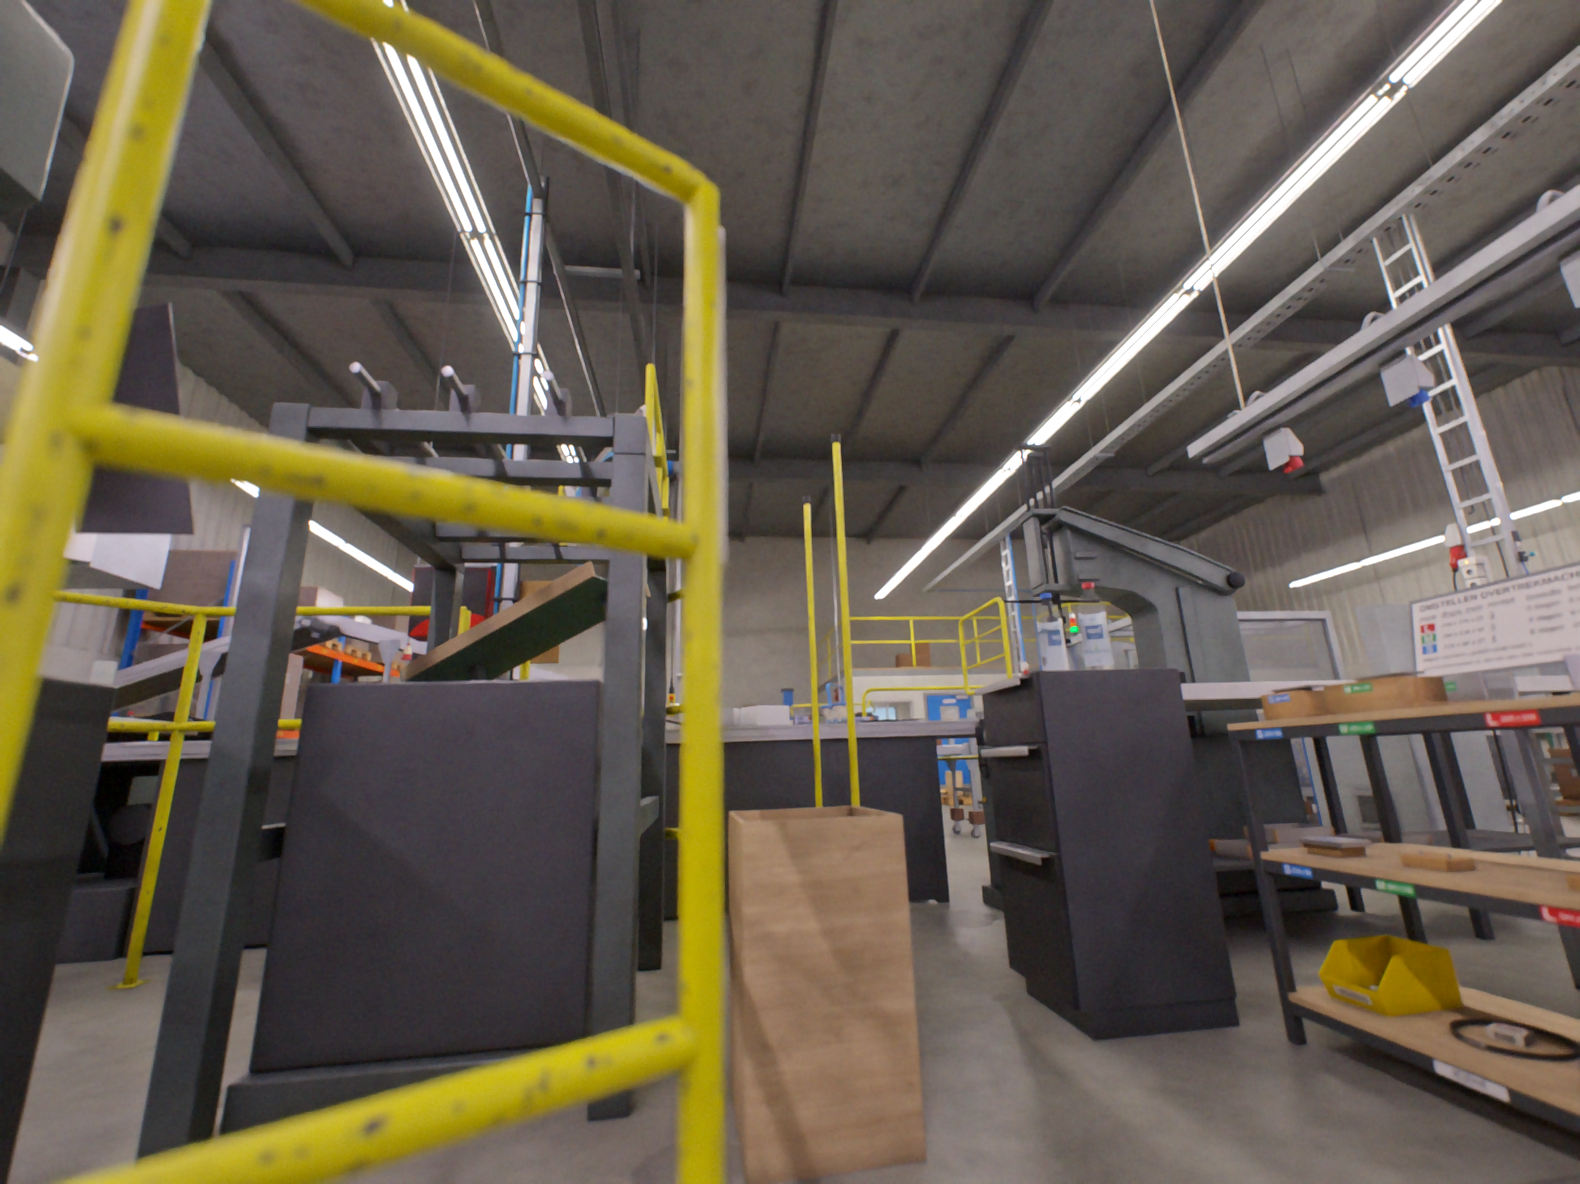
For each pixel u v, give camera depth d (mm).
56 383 465
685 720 714
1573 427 10696
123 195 511
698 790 689
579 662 16457
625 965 1537
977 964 2465
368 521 15100
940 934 2909
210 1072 1417
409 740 1734
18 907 1238
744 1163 1240
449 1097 512
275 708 1631
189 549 9887
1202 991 1834
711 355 823
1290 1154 1244
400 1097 503
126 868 3426
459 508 610
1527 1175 1160
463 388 1822
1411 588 13184
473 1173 1279
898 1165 1255
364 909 1624
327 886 1626
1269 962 2365
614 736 1662
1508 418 11562
